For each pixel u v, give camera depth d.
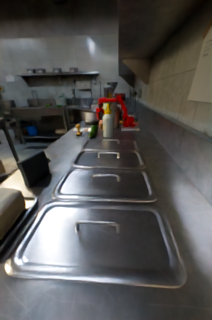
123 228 0.300
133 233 0.289
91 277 0.218
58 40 2.808
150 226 0.303
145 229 0.297
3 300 0.198
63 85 3.203
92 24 2.659
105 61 2.931
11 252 0.254
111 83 2.098
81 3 2.528
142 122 1.334
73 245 0.268
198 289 0.206
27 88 3.282
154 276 0.218
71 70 2.867
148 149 0.709
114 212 0.340
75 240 0.277
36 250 0.261
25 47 2.898
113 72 3.019
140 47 0.870
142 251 0.256
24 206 0.340
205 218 0.321
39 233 0.292
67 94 3.292
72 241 0.275
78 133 0.947
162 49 0.862
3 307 0.192
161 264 0.236
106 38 2.747
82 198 0.381
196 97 0.470
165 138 0.702
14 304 0.195
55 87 3.234
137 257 0.247
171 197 0.386
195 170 0.429
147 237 0.280
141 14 0.499
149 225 0.305
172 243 0.265
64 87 3.223
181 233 0.288
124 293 0.203
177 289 0.206
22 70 3.107
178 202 0.368
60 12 2.604
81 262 0.241
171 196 0.390
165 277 0.216
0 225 0.266
